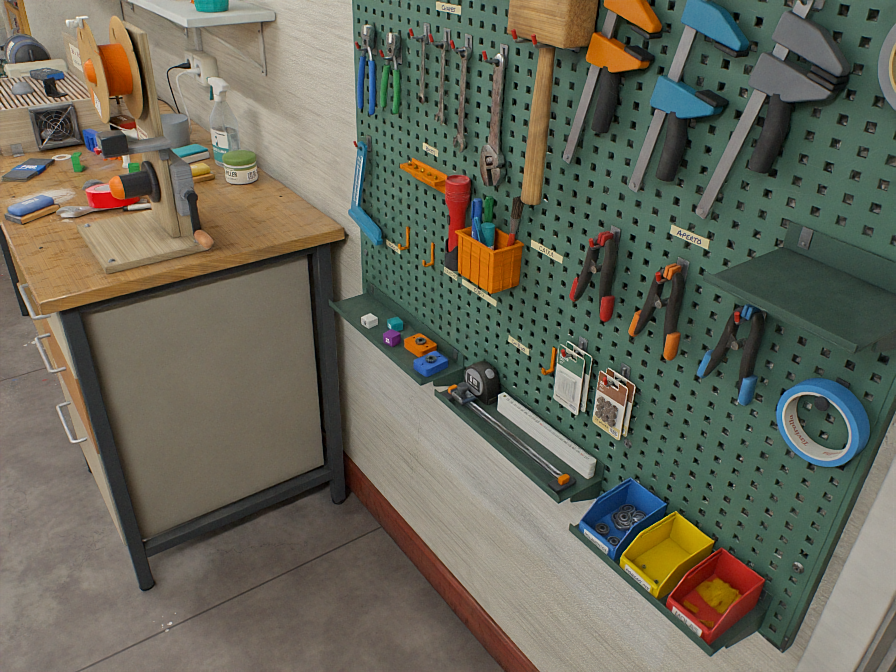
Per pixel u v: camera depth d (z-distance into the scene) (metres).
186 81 2.493
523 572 1.588
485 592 1.764
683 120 0.874
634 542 1.060
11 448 2.394
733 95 0.835
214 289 1.705
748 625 0.995
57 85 2.324
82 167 2.042
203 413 1.840
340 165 1.735
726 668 1.152
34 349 2.889
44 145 2.152
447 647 1.826
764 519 0.977
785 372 0.886
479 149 1.249
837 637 0.943
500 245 1.274
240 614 1.889
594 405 1.161
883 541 0.850
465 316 1.438
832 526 0.893
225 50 2.121
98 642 1.803
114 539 2.085
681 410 1.044
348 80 1.589
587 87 0.982
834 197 0.774
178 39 2.437
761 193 0.843
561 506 1.397
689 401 1.027
